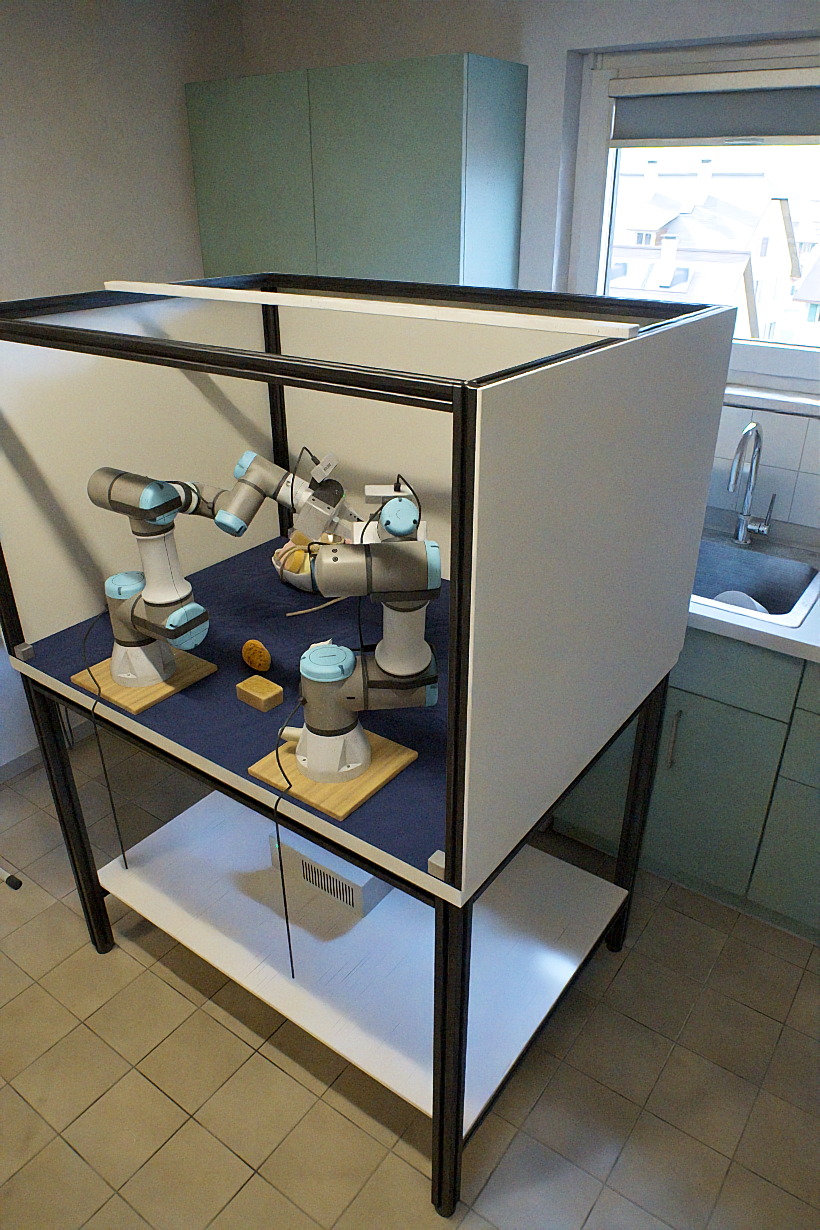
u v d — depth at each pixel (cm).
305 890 209.5
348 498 221.8
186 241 285.7
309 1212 163.5
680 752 218.5
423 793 137.5
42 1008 205.1
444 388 87.9
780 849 211.6
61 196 246.0
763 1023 201.1
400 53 250.7
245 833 228.1
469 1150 174.5
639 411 122.3
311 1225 161.4
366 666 133.3
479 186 227.0
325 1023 175.7
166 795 278.5
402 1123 179.8
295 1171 170.6
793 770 201.2
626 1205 164.4
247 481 160.3
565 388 100.7
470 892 121.2
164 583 149.4
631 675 154.7
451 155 219.1
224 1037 198.4
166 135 268.2
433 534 209.4
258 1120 180.3
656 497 139.0
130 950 221.3
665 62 218.8
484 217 232.9
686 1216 162.4
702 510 163.7
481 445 88.2
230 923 199.9
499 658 106.1
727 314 143.8
